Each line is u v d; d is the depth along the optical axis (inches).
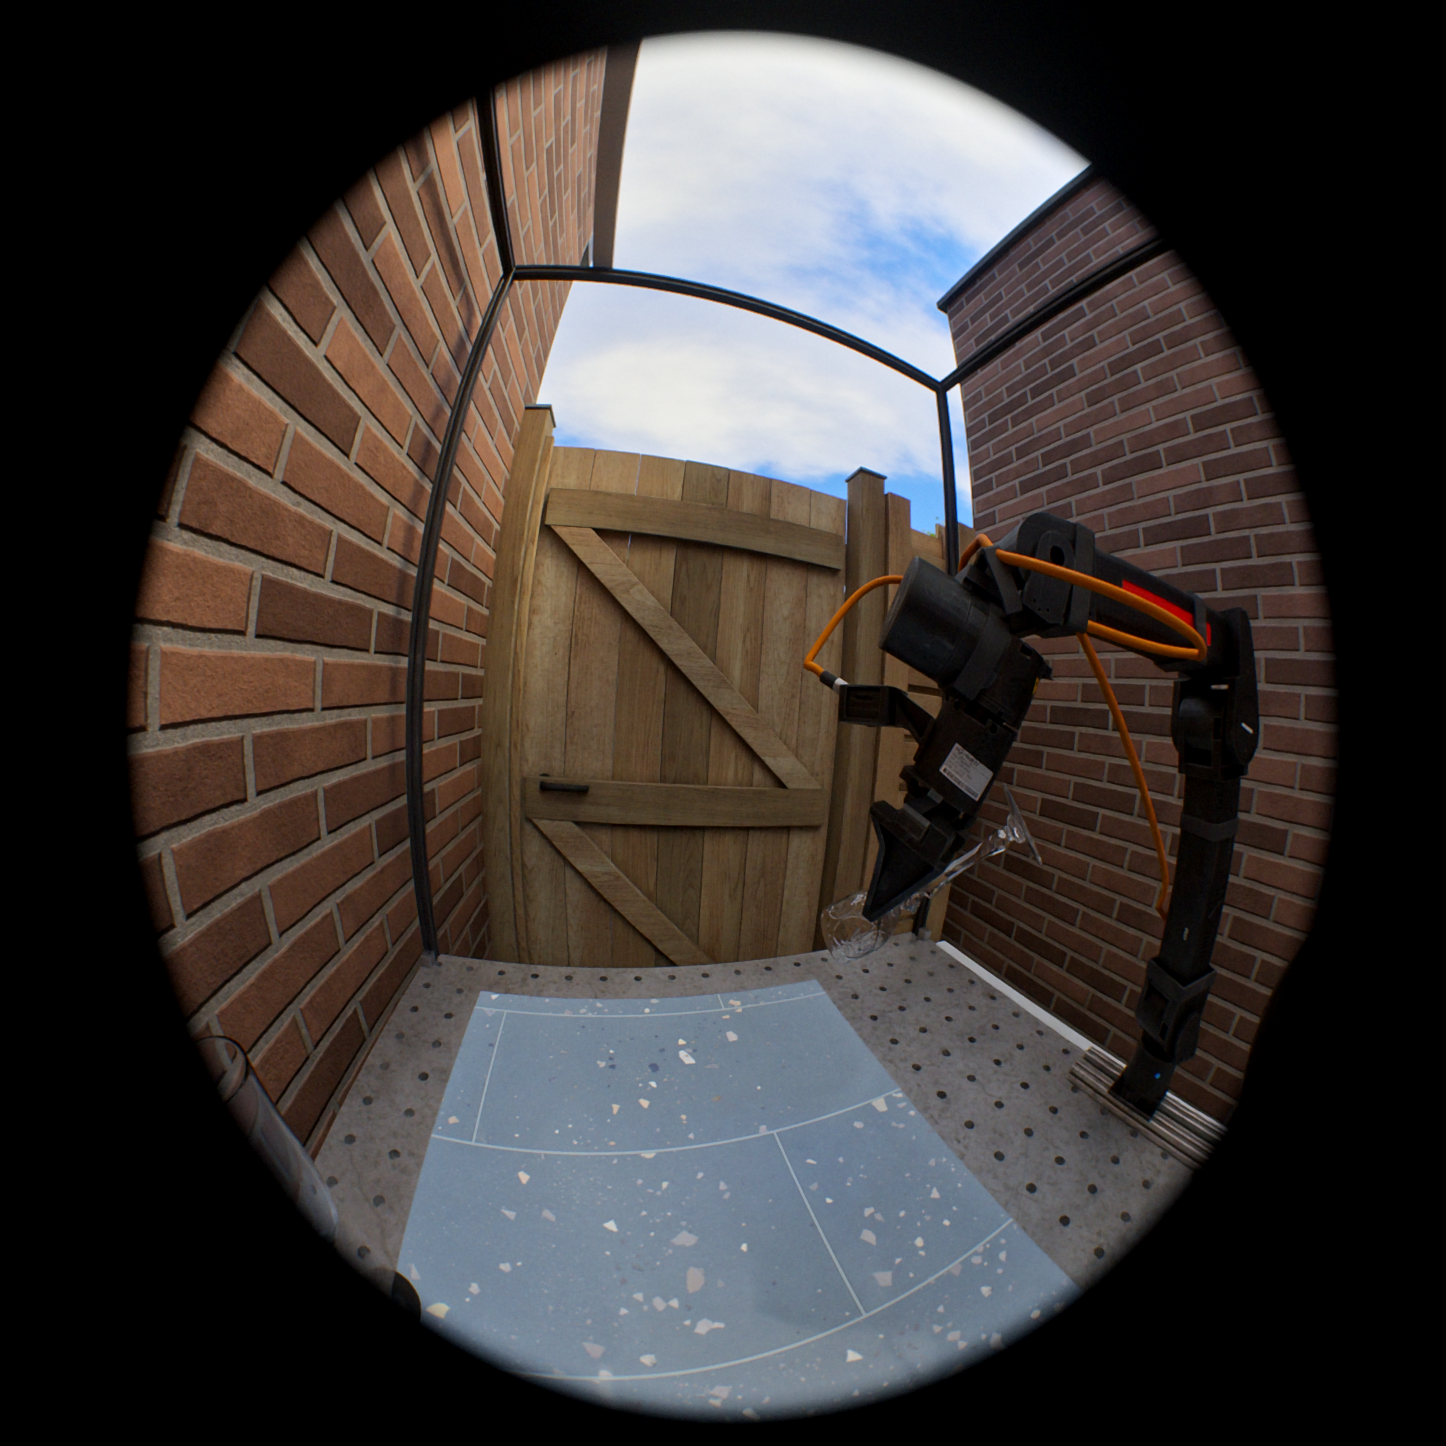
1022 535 8.30
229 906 5.63
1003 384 41.40
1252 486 12.28
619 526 37.99
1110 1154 6.91
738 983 21.89
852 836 44.95
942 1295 4.73
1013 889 42.54
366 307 7.82
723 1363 3.62
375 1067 9.84
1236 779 6.89
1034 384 36.13
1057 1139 8.89
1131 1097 8.15
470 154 7.50
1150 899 24.39
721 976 22.44
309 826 10.75
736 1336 4.45
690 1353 3.86
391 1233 4.19
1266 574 12.80
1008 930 42.15
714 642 42.22
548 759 38.61
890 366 24.24
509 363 25.43
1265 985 9.74
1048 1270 3.97
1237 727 6.40
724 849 44.01
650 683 40.81
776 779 45.02
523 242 18.72
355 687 14.32
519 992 17.90
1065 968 32.72
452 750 27.35
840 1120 12.52
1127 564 7.79
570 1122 11.25
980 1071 13.96
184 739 4.32
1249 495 12.87
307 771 10.79
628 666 40.12
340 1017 10.58
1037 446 38.03
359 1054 11.18
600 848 40.52
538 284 25.10
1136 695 28.28
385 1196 5.24
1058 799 37.63
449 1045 12.89
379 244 6.40
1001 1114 11.20
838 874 44.85
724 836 43.91
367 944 14.16
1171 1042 7.18
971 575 8.92
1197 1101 11.96
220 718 5.92
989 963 44.10
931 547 48.89
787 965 23.97
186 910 3.66
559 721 38.68
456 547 24.41
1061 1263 3.96
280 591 8.38
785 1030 18.09
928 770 10.05
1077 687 35.77
